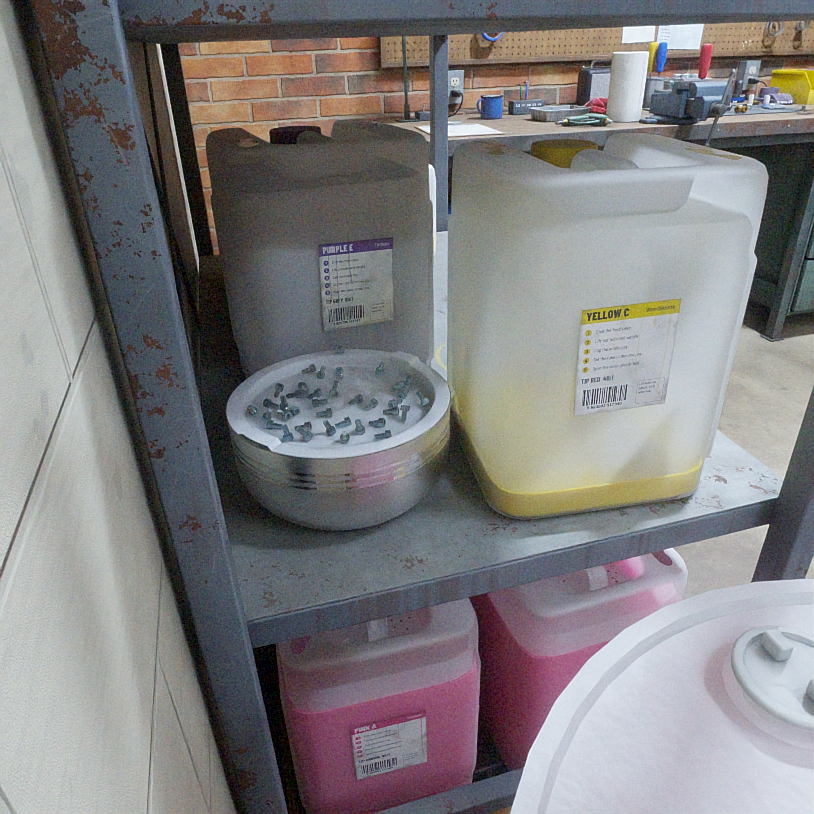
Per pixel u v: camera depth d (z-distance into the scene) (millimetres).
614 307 606
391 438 658
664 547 740
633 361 638
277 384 759
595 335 617
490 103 2415
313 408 745
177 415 456
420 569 672
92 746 273
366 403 752
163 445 464
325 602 636
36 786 211
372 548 701
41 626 240
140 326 420
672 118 2184
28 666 222
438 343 1168
